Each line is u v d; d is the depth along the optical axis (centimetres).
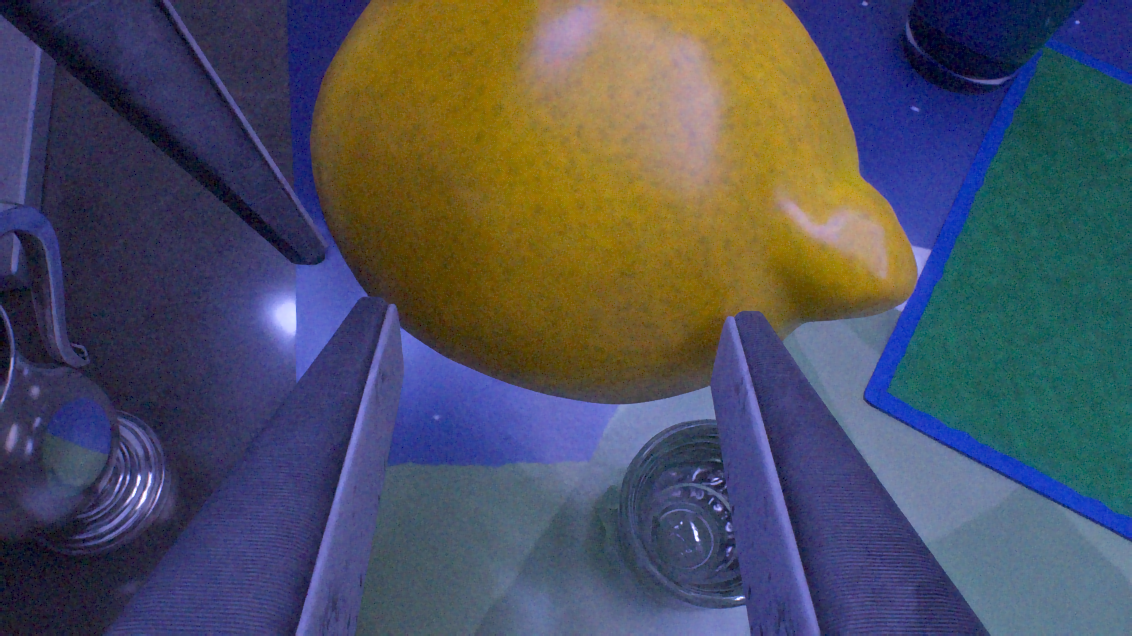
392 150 11.0
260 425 33.6
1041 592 31.8
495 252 10.5
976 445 33.9
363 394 8.7
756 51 10.3
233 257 36.6
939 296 36.6
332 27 41.9
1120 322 36.3
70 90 40.0
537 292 10.6
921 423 34.2
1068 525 32.9
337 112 12.0
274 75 40.7
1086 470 33.6
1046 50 42.5
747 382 9.1
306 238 13.3
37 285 26.5
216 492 7.5
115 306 35.5
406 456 33.2
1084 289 37.0
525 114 10.1
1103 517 32.8
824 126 10.8
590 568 31.7
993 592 31.8
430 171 10.7
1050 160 39.7
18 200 35.6
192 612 6.4
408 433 33.6
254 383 34.3
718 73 10.0
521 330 11.0
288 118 39.7
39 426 24.4
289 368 34.6
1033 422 34.3
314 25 41.9
